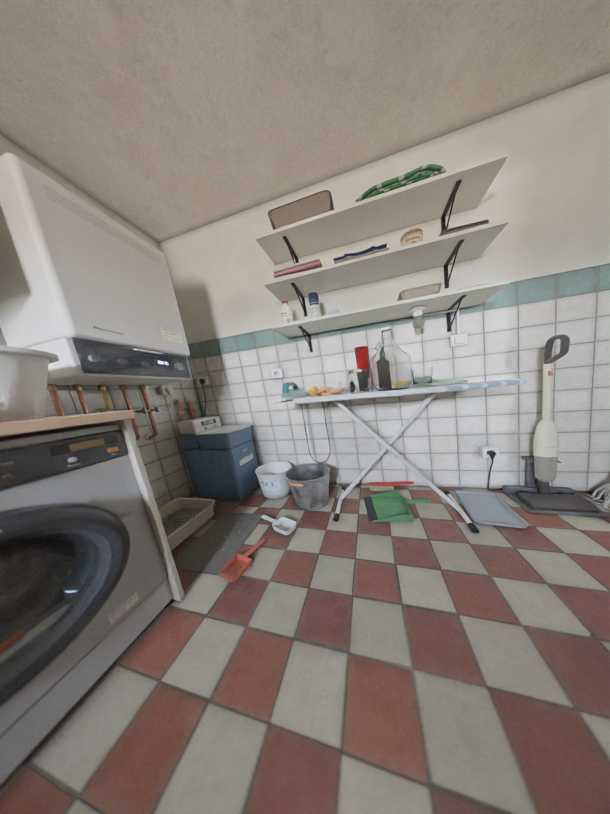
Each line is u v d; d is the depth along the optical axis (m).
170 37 0.660
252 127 0.899
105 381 0.921
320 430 1.454
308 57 0.725
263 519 1.147
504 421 1.160
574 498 1.006
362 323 1.213
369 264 1.017
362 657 0.523
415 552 0.829
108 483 0.581
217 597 0.718
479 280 1.066
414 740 0.394
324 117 0.888
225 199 1.210
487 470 1.232
